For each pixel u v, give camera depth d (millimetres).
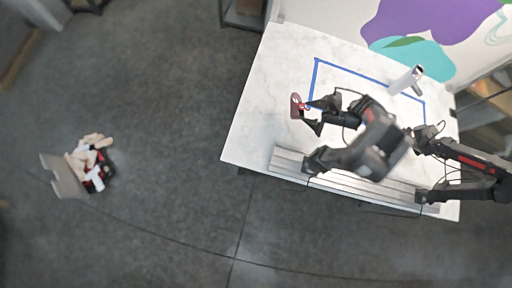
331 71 888
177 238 1420
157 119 1691
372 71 912
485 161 385
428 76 942
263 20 1990
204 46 1955
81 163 1418
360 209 1575
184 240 1420
